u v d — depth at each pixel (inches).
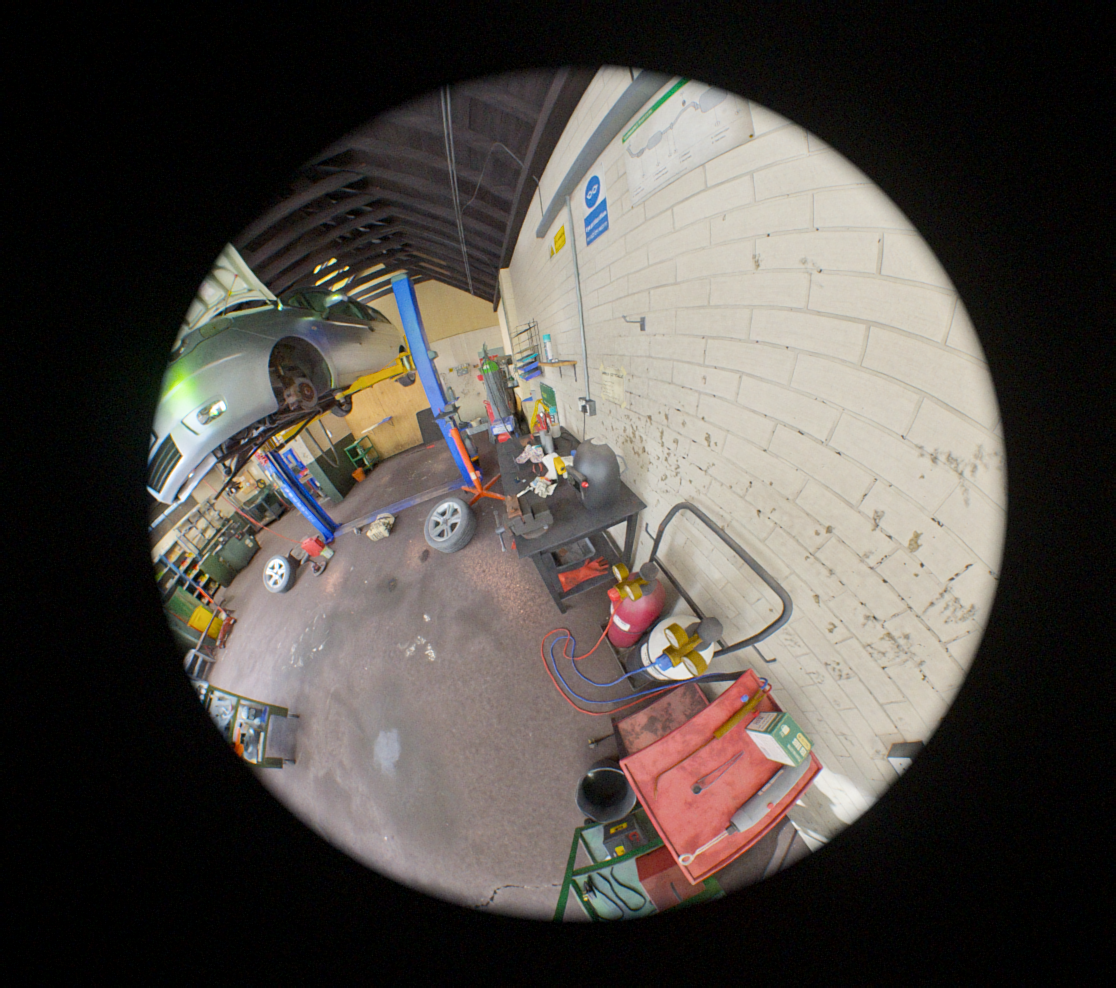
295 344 21.66
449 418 69.11
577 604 55.47
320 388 36.09
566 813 14.56
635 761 11.40
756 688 14.16
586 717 32.13
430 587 61.26
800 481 11.65
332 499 114.94
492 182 20.29
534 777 21.16
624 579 21.84
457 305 129.03
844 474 8.08
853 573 7.79
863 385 5.25
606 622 48.06
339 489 117.55
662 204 9.04
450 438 92.81
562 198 16.75
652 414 27.42
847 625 7.71
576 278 27.42
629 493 38.10
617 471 29.21
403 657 41.04
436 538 69.71
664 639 18.40
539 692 37.22
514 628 50.72
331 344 33.87
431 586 61.59
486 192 24.68
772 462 13.76
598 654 43.94
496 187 21.83
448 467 131.56
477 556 71.59
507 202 29.24
